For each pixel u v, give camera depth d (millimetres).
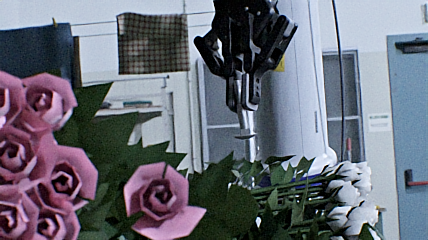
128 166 935
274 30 1243
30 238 733
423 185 8850
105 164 810
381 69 8769
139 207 759
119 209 938
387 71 8763
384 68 8767
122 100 8952
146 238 970
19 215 720
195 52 8919
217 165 868
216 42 1305
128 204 744
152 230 745
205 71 8953
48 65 4656
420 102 8892
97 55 8994
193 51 8921
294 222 1463
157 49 4631
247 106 1243
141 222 749
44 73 764
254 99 1245
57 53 4640
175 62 4609
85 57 9002
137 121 8930
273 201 1516
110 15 9004
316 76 2064
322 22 8836
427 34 8738
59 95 762
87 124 934
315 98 2071
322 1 8846
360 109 8744
